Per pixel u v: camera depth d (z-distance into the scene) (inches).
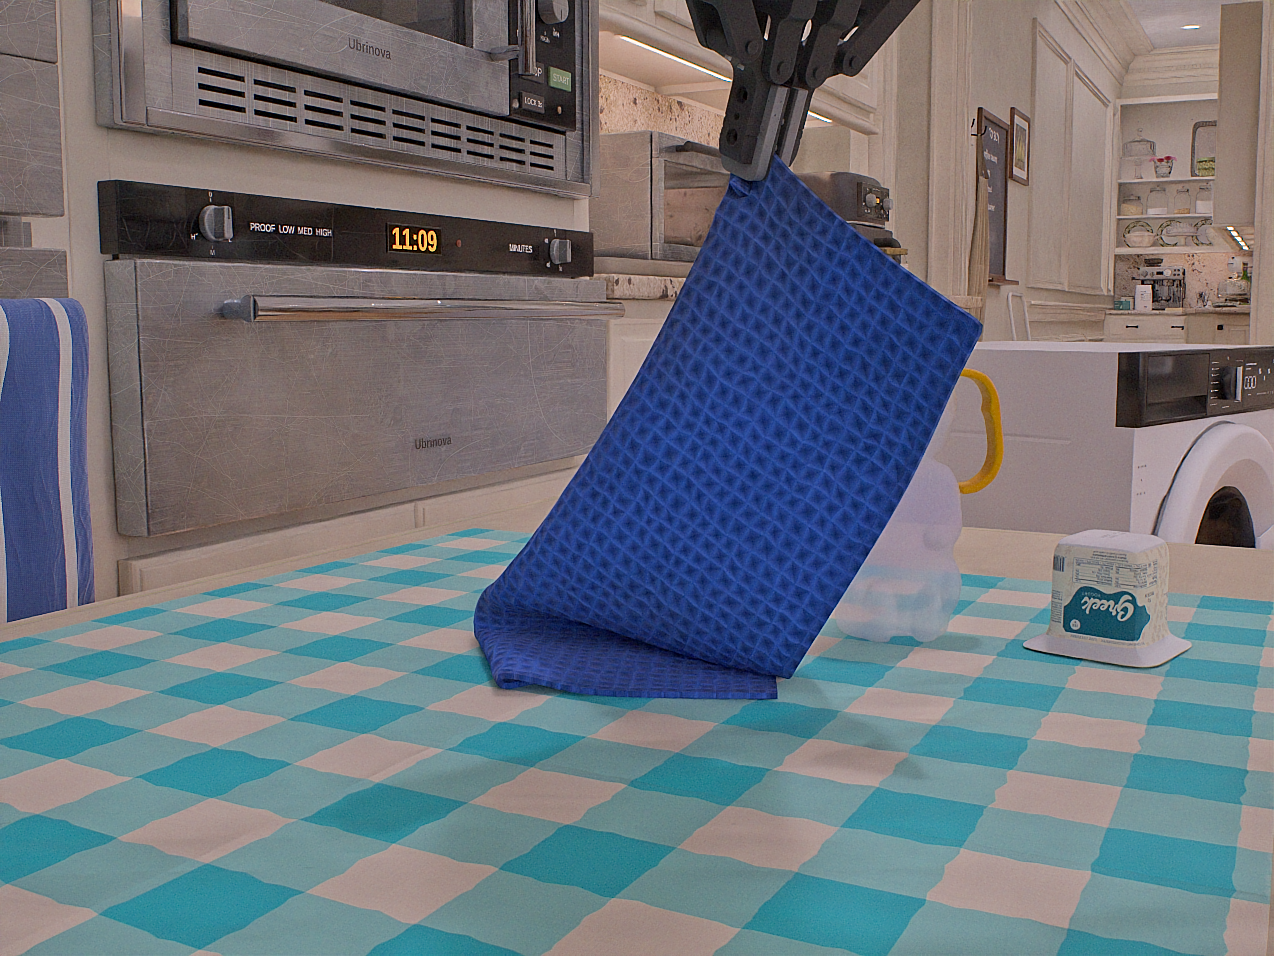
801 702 19.66
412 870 13.67
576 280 59.98
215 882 13.34
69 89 36.67
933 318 17.99
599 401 62.56
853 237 18.69
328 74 44.97
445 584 28.45
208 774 16.54
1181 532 66.64
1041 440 68.00
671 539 20.34
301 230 44.41
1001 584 28.26
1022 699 19.74
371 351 47.08
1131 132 410.36
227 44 40.14
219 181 42.06
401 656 22.38
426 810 15.35
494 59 53.01
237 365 41.16
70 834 14.55
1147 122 407.77
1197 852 13.99
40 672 21.28
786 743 17.76
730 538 19.98
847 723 18.63
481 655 22.45
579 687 19.99
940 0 186.33
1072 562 22.30
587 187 61.00
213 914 12.61
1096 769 16.64
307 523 46.12
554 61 57.44
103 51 37.01
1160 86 405.14
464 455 52.71
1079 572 22.23
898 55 189.86
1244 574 29.35
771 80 18.60
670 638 20.96
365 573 29.68
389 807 15.44
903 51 190.22
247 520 44.10
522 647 21.44
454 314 47.61
